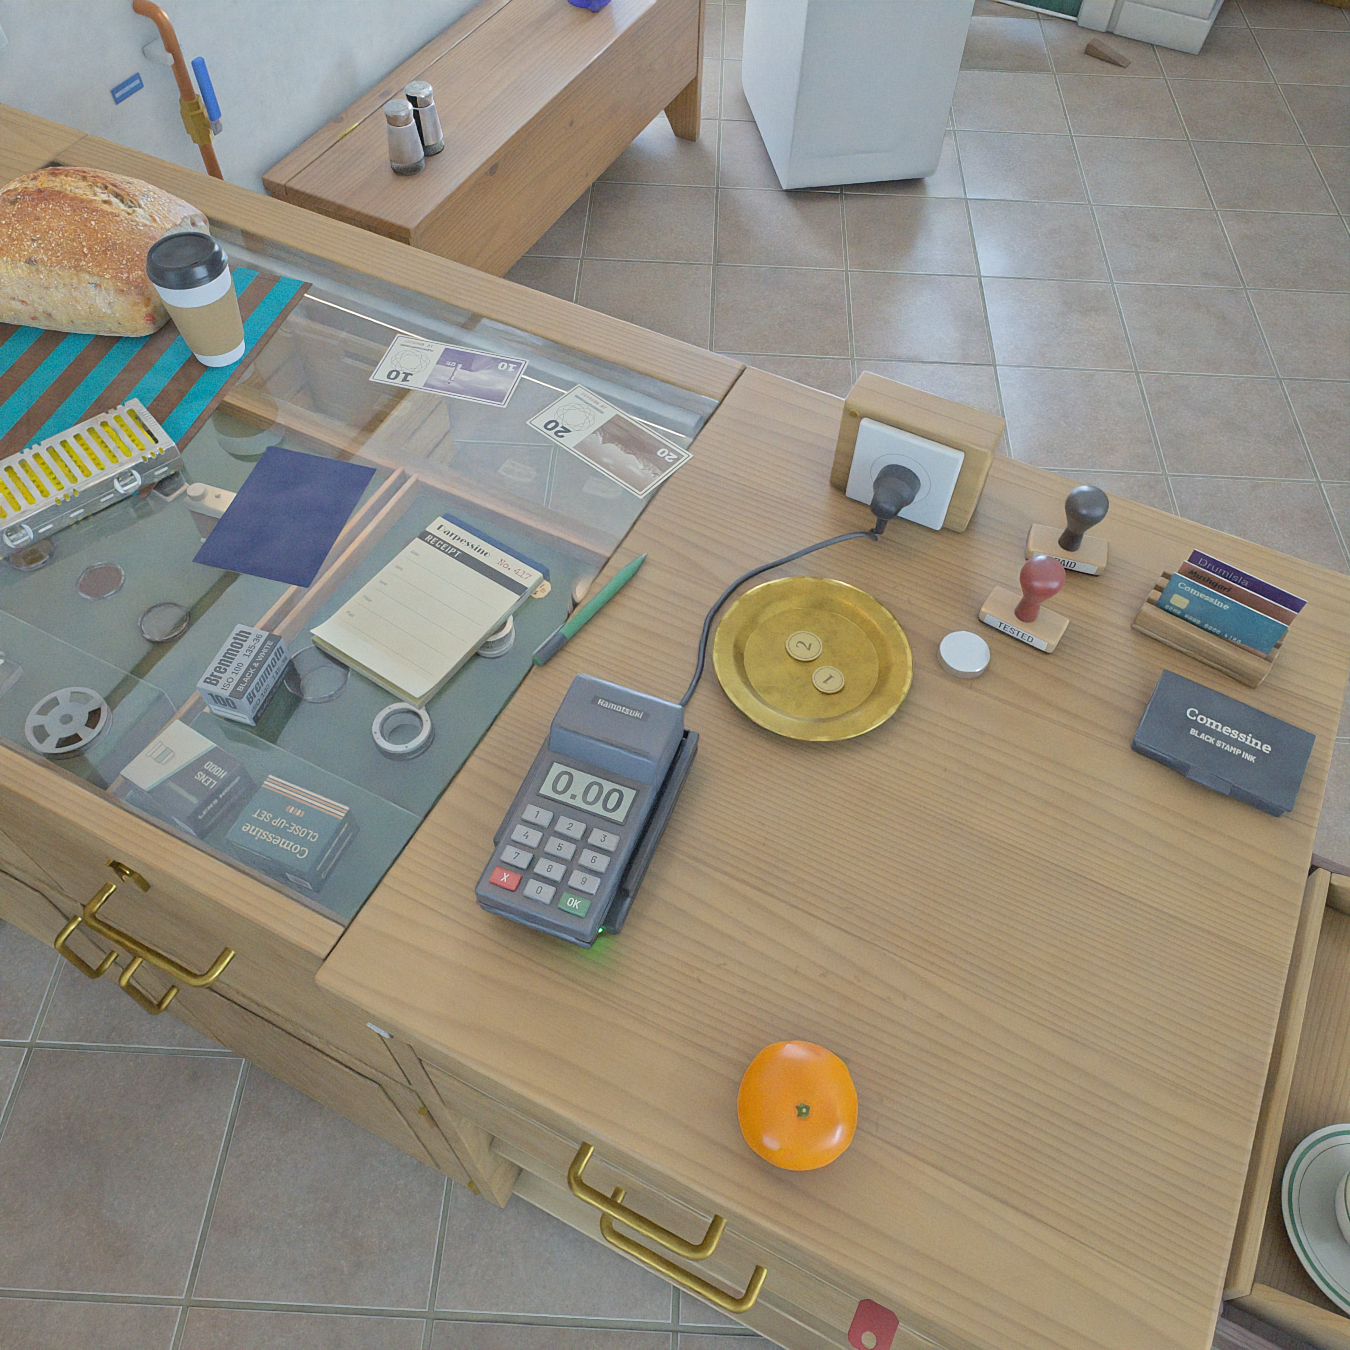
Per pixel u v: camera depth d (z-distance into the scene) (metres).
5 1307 1.407
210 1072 1.571
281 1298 1.419
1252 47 3.225
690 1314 1.418
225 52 1.848
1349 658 0.870
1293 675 0.860
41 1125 1.527
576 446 0.980
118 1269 1.433
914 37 2.472
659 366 1.041
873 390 0.889
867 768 0.806
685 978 0.717
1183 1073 0.690
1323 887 0.964
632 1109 0.671
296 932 0.728
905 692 0.826
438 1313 1.415
